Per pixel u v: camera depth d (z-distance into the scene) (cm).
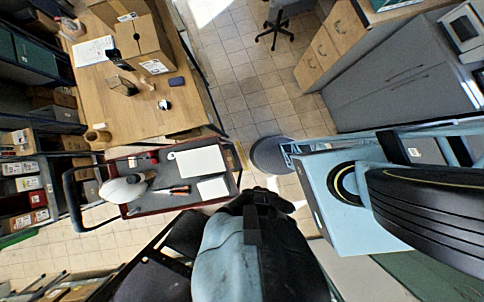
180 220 112.8
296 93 127.9
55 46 135.2
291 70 130.0
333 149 27.8
